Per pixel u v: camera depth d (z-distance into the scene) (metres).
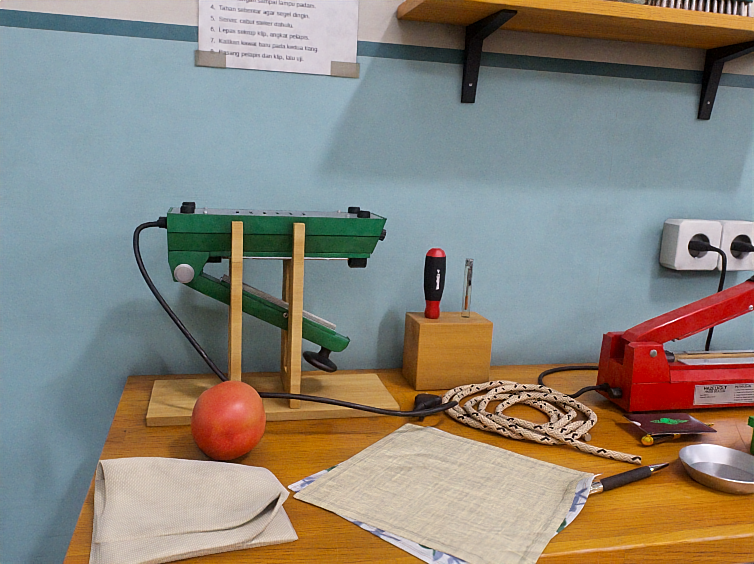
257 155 0.938
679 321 0.903
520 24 0.939
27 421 0.934
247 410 0.681
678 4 0.897
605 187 1.068
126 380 0.954
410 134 0.981
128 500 0.592
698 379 0.902
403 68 0.961
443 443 0.768
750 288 0.924
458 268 1.037
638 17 0.868
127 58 0.877
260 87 0.922
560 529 0.603
